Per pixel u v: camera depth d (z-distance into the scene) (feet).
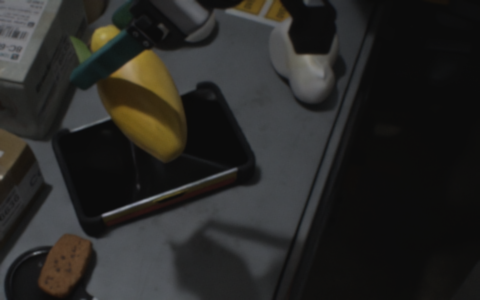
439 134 6.401
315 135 3.007
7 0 2.998
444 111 6.516
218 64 3.245
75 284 2.693
